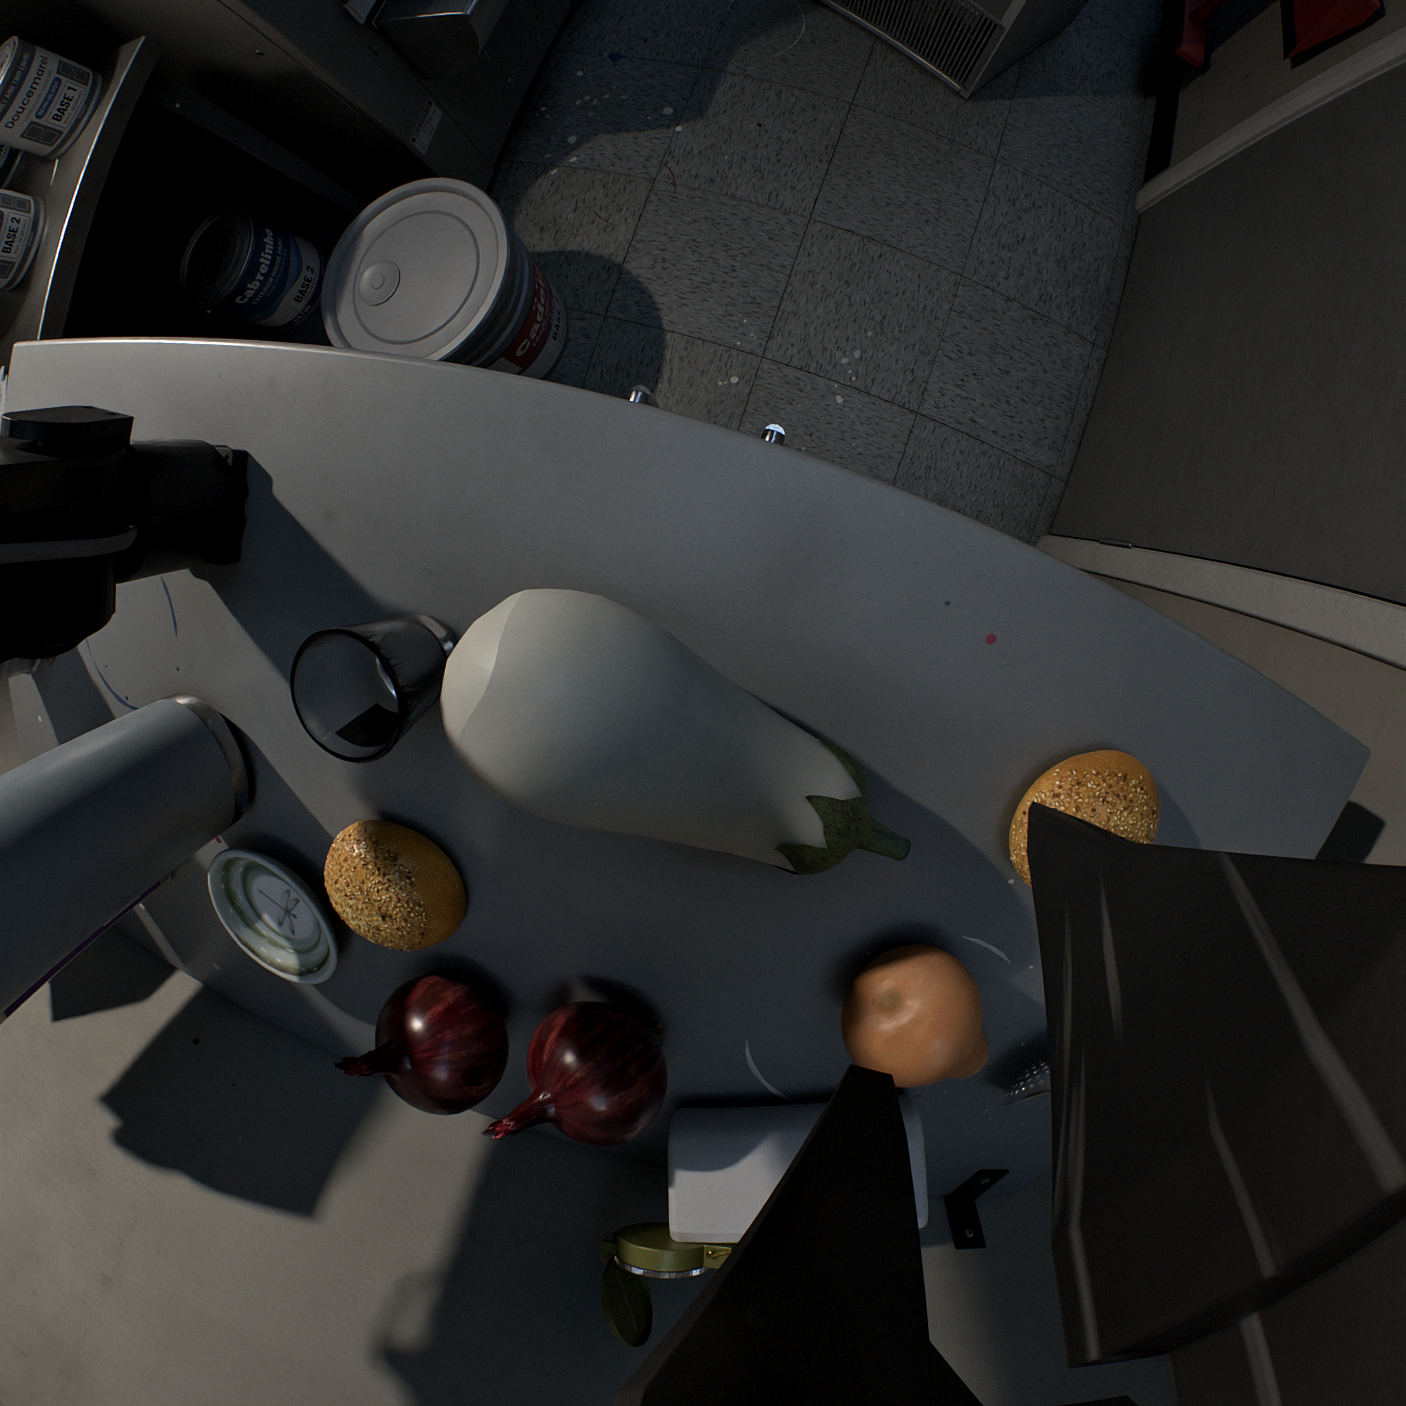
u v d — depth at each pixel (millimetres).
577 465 203
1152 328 730
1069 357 895
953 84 678
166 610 230
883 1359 57
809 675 226
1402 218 208
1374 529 331
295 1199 239
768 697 230
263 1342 149
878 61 693
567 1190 321
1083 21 566
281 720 247
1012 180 771
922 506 201
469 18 362
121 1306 116
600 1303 250
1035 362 907
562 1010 267
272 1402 119
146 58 173
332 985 312
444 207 580
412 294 626
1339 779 226
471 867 268
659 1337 237
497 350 729
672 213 854
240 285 546
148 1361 99
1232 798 234
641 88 748
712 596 218
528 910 275
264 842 275
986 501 1011
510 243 594
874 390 957
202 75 288
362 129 500
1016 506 1009
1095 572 818
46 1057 210
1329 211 311
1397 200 204
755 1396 51
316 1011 325
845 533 207
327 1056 344
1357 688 342
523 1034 310
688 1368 54
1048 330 880
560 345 924
